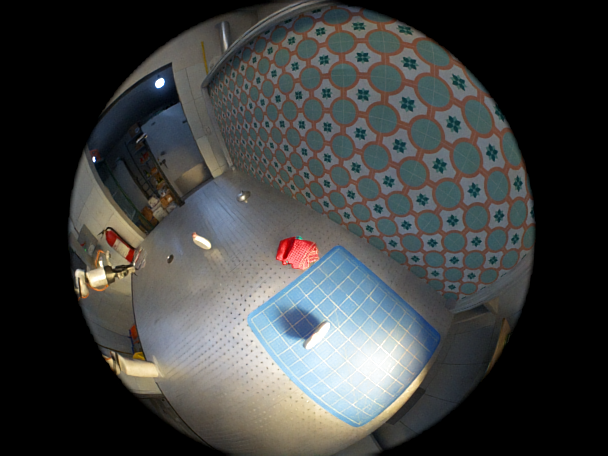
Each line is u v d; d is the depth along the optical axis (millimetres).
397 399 143
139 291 426
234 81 345
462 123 75
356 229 529
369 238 504
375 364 259
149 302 396
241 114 511
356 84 177
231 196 819
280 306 412
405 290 387
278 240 575
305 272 478
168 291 446
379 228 435
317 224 606
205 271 509
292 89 278
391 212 359
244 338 349
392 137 223
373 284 421
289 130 419
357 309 380
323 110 285
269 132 493
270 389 238
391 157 259
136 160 1861
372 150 283
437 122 121
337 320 368
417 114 143
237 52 186
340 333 342
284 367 289
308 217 636
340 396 207
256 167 797
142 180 2400
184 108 586
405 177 263
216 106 587
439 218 242
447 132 117
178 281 480
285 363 297
